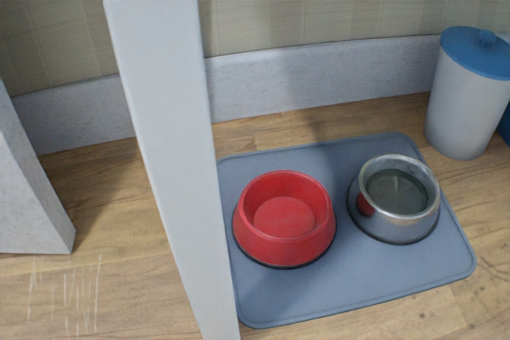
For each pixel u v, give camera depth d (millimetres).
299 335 461
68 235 530
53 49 562
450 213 563
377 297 486
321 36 650
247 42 632
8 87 584
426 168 565
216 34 611
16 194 440
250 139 685
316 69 678
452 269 503
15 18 510
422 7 641
